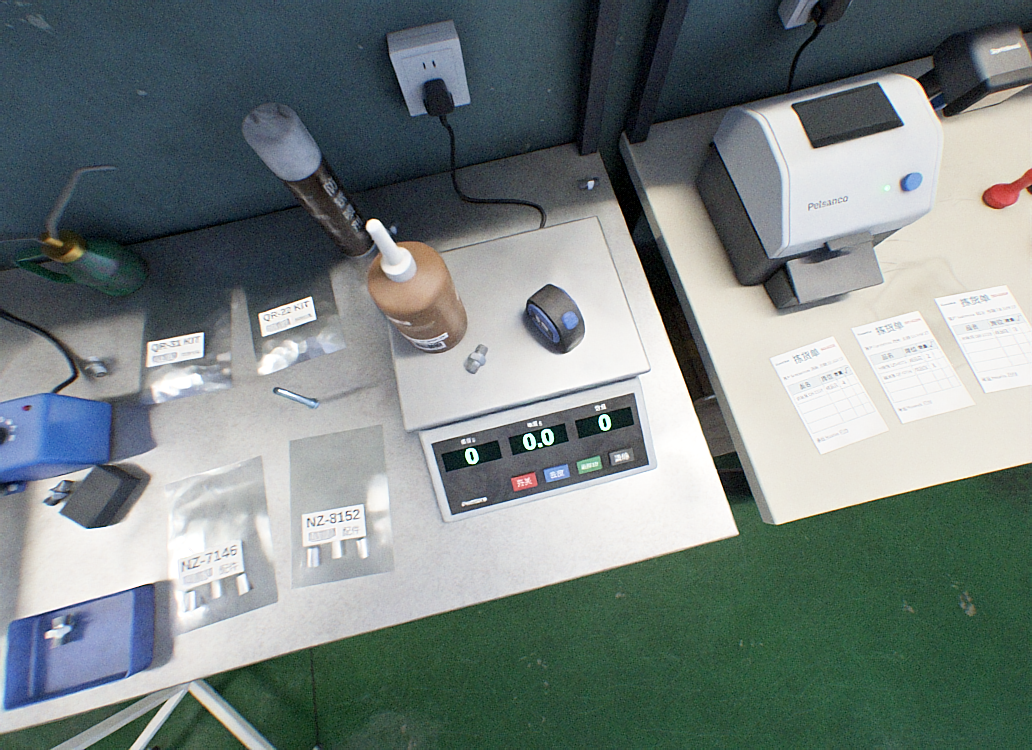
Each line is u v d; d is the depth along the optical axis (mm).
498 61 556
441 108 536
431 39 484
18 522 572
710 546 1278
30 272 679
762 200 523
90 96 486
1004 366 576
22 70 449
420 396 479
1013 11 695
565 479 511
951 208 646
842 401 571
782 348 596
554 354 486
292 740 1185
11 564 558
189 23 442
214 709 1100
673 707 1169
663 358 599
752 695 1170
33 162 542
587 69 566
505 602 1258
